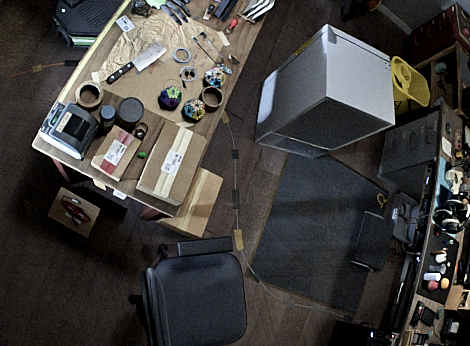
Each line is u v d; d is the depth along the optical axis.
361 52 1.755
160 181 1.131
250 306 2.158
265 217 2.307
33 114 1.876
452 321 1.769
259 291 2.198
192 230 1.886
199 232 1.897
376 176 2.740
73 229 1.736
